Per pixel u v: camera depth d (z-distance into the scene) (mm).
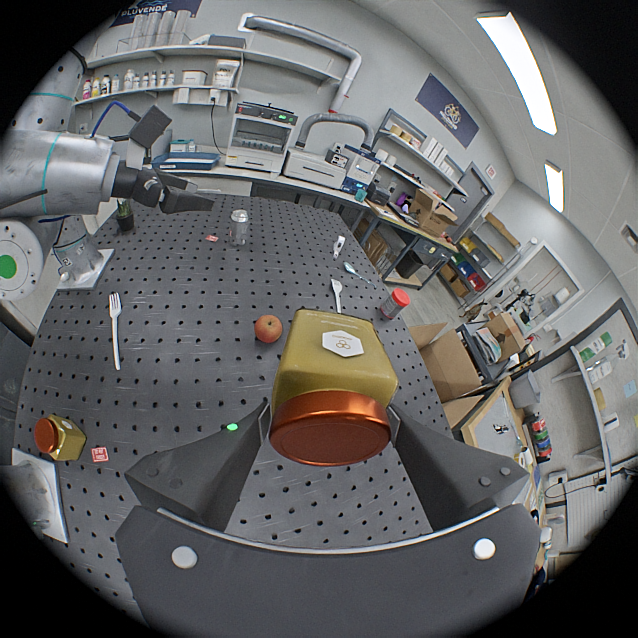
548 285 3027
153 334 364
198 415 313
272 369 439
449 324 2579
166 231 569
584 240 951
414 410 497
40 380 134
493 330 1023
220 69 591
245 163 1069
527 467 404
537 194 1533
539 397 540
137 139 99
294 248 760
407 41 496
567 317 1356
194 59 460
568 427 349
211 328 439
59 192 57
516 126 739
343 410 73
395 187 1968
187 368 359
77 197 79
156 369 325
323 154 1518
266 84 844
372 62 739
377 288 800
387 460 380
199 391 343
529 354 1613
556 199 1063
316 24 412
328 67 779
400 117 1183
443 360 1027
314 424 74
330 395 80
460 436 507
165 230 570
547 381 554
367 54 671
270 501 256
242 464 63
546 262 3017
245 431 74
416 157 1632
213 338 426
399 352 621
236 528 197
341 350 107
